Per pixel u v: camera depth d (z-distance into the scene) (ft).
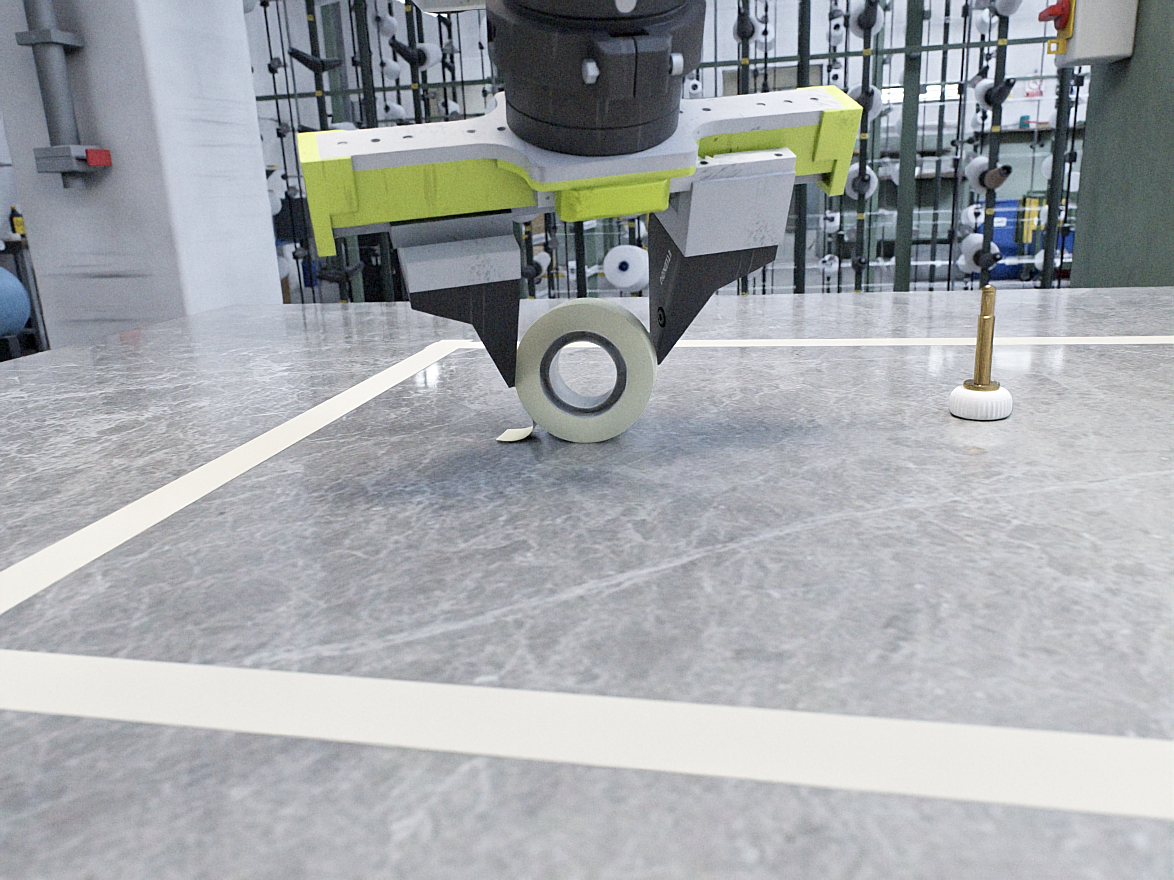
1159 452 1.034
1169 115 3.431
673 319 1.138
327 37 18.029
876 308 2.164
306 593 0.778
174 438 1.300
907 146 11.576
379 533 0.905
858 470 1.022
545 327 1.146
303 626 0.719
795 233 18.716
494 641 0.681
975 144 17.543
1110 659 0.616
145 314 7.116
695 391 1.429
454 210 0.965
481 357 1.794
